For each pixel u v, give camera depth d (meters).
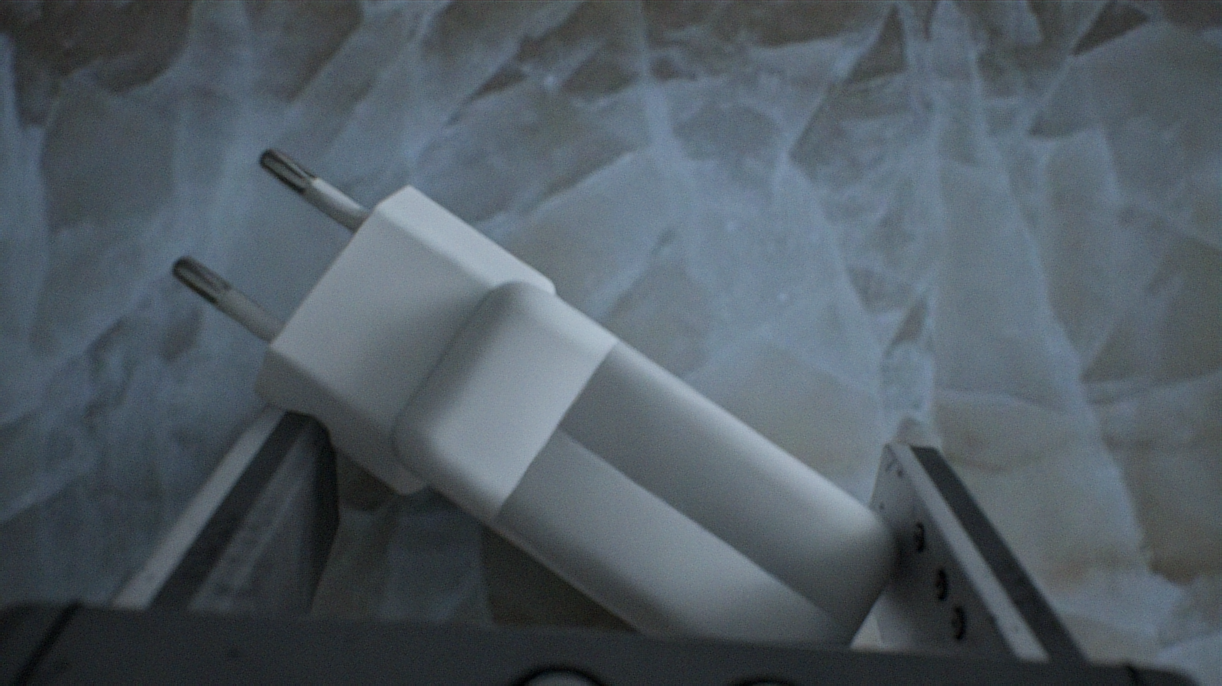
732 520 0.126
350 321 0.136
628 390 0.128
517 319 0.129
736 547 0.126
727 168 0.200
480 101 0.200
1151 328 0.200
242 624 0.078
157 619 0.078
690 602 0.124
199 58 0.198
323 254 0.193
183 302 0.190
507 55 0.202
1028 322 0.199
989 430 0.195
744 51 0.205
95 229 0.191
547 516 0.125
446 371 0.129
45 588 0.180
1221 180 0.206
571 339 0.129
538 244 0.196
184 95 0.196
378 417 0.134
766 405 0.193
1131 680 0.080
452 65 0.201
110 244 0.191
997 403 0.196
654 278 0.196
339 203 0.144
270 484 0.119
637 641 0.080
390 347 0.135
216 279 0.141
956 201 0.202
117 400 0.186
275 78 0.198
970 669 0.080
